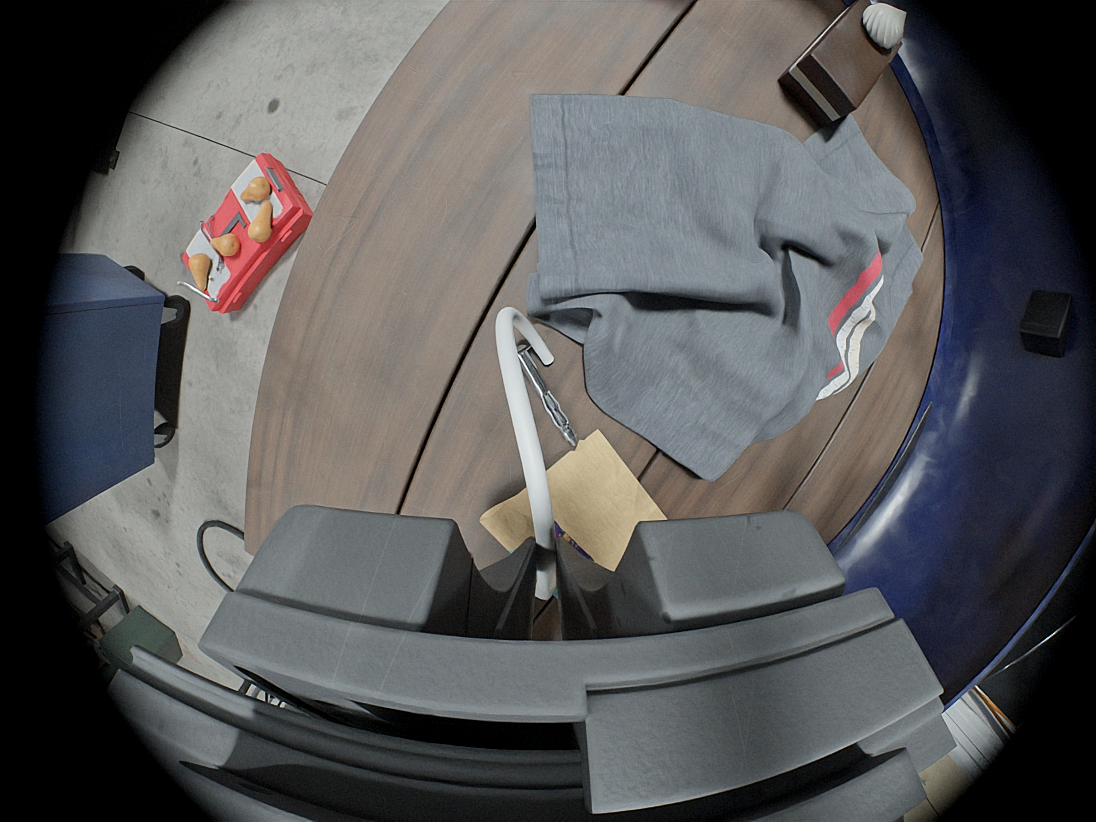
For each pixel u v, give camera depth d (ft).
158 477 3.243
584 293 0.602
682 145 0.588
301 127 2.291
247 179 2.129
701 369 0.741
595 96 0.565
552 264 0.613
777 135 0.593
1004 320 0.627
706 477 0.774
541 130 0.579
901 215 0.591
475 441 0.789
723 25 0.508
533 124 0.576
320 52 2.010
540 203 0.636
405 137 0.561
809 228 0.594
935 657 0.566
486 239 0.657
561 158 0.606
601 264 0.604
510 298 0.701
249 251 2.315
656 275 0.602
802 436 0.873
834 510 0.984
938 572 0.712
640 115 0.577
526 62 0.529
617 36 0.518
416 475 0.803
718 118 0.588
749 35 0.517
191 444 3.177
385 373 0.720
